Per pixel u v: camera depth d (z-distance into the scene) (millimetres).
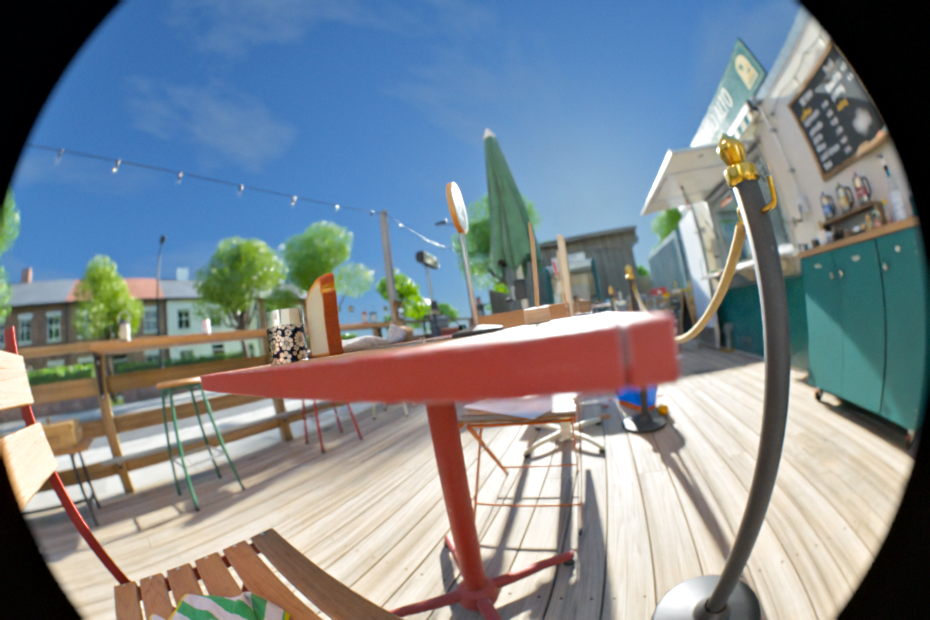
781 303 226
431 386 155
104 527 399
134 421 1039
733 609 207
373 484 1405
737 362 2032
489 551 790
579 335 119
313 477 1495
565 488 1095
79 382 661
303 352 491
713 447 976
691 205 2797
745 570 303
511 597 563
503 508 1046
